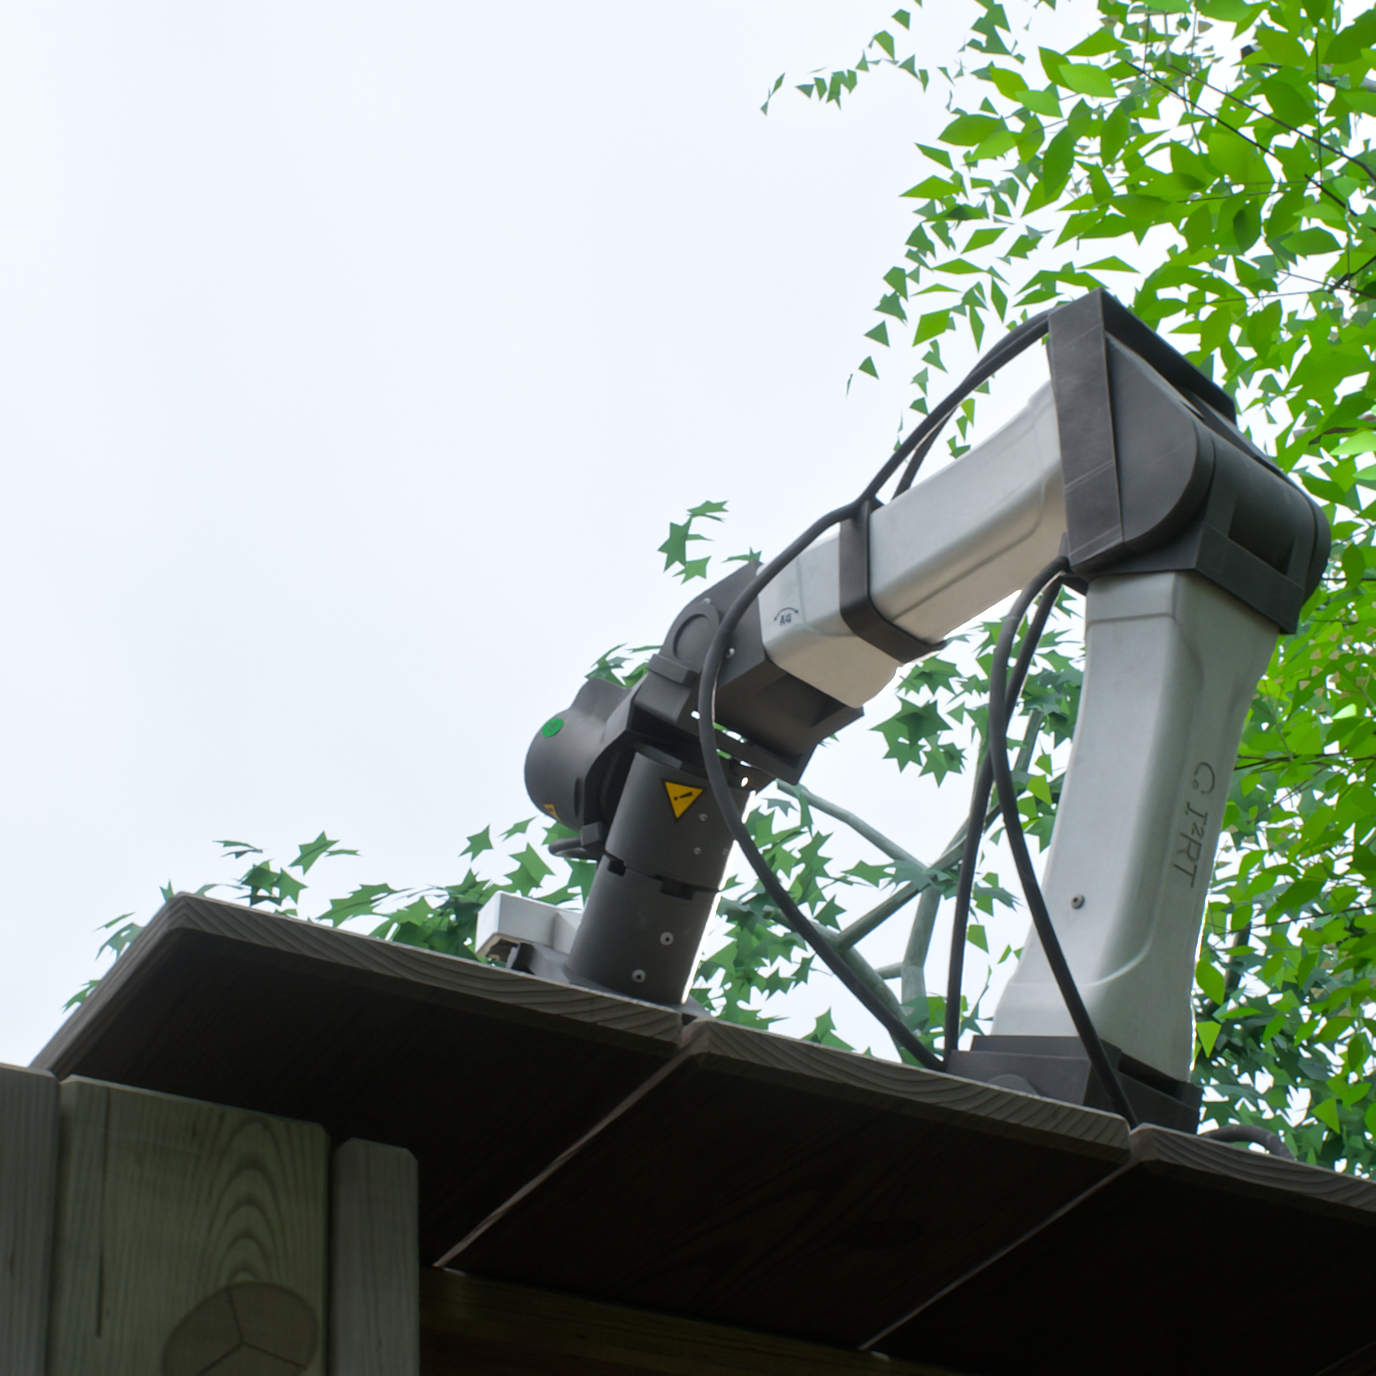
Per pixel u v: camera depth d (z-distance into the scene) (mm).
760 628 1413
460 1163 852
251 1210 754
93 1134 744
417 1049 799
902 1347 965
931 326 4418
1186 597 1237
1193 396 1347
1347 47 3310
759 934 17191
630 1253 903
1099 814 1233
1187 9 3147
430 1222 880
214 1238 745
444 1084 815
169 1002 773
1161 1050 1207
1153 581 1247
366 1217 765
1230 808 4356
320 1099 818
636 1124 838
